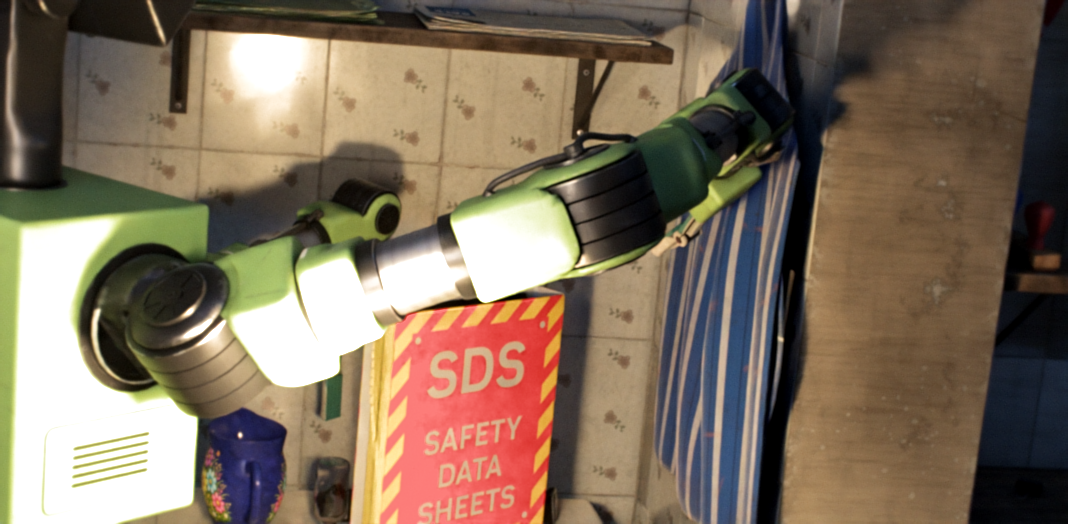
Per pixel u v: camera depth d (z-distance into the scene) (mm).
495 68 2542
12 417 1541
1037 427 2793
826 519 2107
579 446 2682
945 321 2078
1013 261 2174
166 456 1666
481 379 2262
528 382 2317
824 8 2031
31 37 1623
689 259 2377
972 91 2024
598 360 2658
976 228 2059
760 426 2019
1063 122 2693
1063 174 2711
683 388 2283
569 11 2541
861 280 2051
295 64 2497
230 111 2497
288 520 2377
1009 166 2049
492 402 2283
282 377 1540
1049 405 2788
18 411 1539
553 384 2347
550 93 2562
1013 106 2035
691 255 2374
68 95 2459
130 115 2477
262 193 2528
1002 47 2018
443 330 2204
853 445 2092
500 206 1477
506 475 2327
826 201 2024
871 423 2090
